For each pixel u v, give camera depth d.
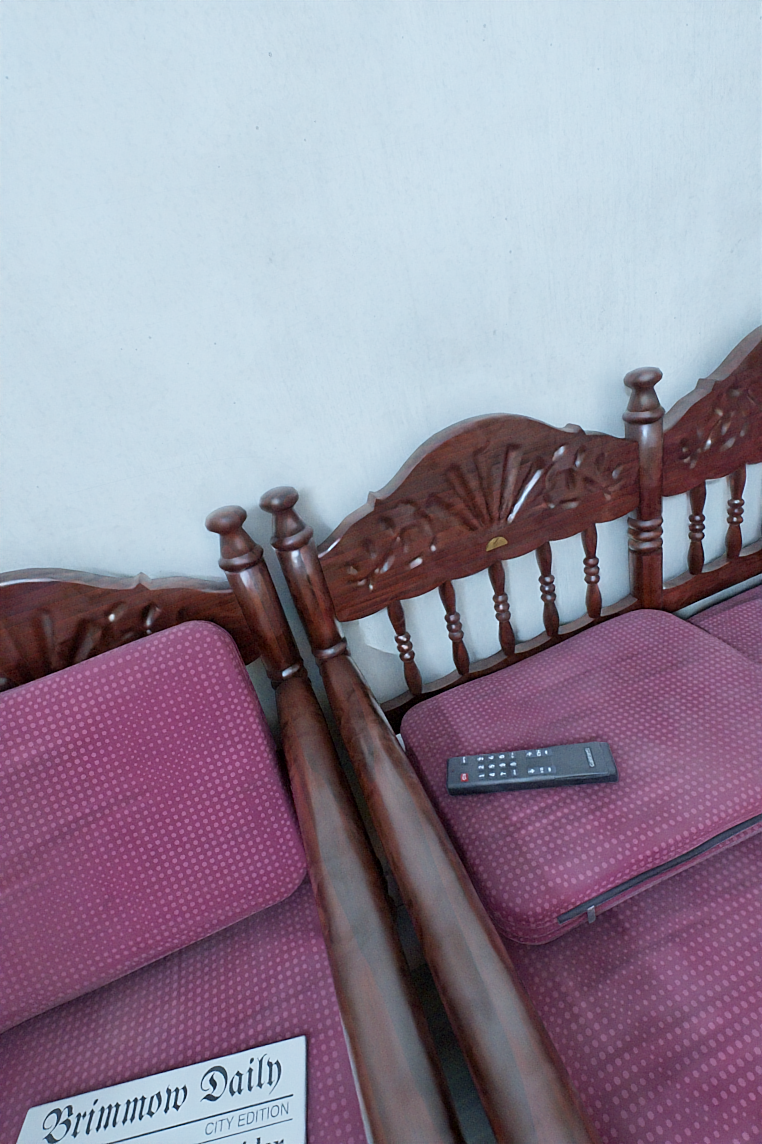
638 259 0.728
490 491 0.720
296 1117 0.450
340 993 0.384
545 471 0.733
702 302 0.785
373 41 0.548
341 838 0.480
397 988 0.375
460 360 0.700
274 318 0.611
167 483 0.639
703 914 0.515
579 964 0.503
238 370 0.619
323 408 0.666
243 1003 0.541
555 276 0.700
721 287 0.786
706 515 0.946
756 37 0.671
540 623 0.913
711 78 0.671
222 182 0.550
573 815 0.559
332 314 0.630
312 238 0.595
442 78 0.579
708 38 0.653
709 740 0.595
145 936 0.566
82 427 0.590
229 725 0.585
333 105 0.557
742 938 0.491
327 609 0.693
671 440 0.784
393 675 0.853
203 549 0.682
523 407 0.754
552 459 0.732
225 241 0.570
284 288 0.604
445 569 0.740
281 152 0.557
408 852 0.455
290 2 0.516
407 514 0.690
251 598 0.643
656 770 0.580
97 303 0.553
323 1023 0.513
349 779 0.903
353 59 0.548
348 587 0.701
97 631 0.613
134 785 0.566
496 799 0.600
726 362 0.790
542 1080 0.315
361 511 0.681
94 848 0.558
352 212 0.598
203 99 0.522
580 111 0.636
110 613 0.613
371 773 0.538
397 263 0.632
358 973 0.384
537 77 0.608
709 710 0.632
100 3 0.475
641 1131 0.402
